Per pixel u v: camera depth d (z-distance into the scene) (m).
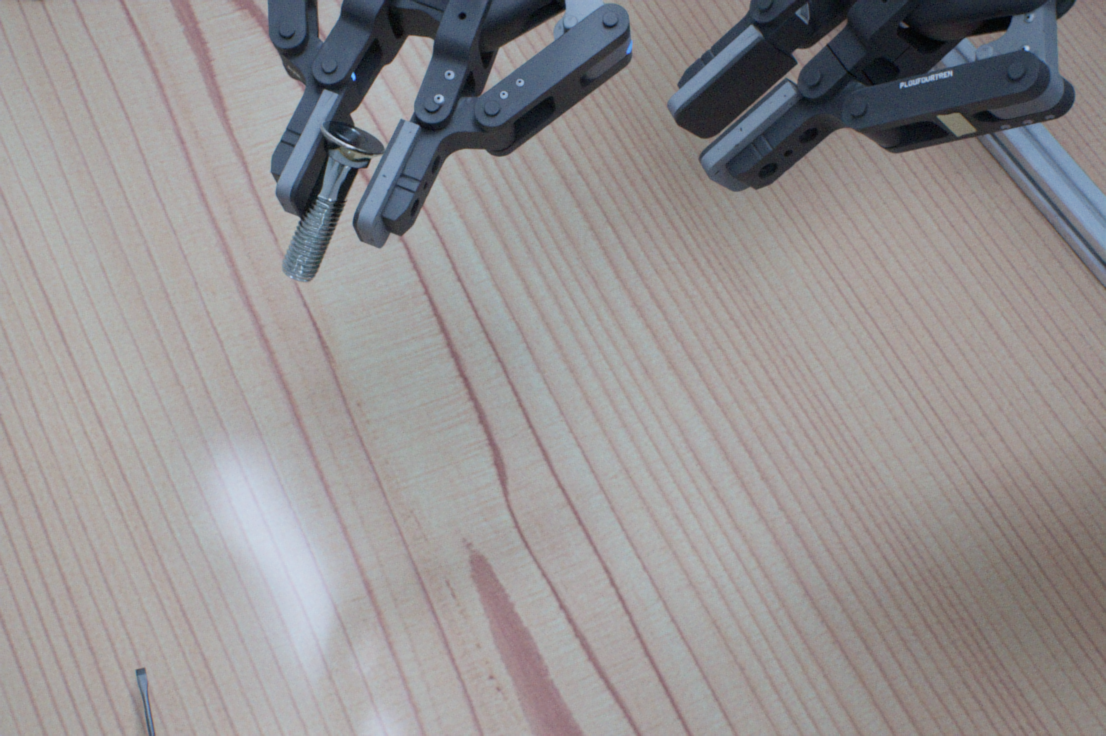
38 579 0.802
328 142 0.620
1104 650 0.815
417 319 0.887
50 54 0.962
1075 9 1.025
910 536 0.839
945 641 0.812
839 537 0.837
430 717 0.778
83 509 0.821
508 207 0.927
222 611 0.799
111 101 0.948
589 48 0.629
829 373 0.885
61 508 0.821
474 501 0.835
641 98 0.971
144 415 0.849
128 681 0.779
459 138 0.634
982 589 0.827
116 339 0.870
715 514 0.839
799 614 0.815
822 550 0.832
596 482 0.844
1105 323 0.910
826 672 0.800
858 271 0.919
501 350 0.880
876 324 0.902
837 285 0.913
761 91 0.614
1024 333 0.904
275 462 0.840
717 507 0.841
